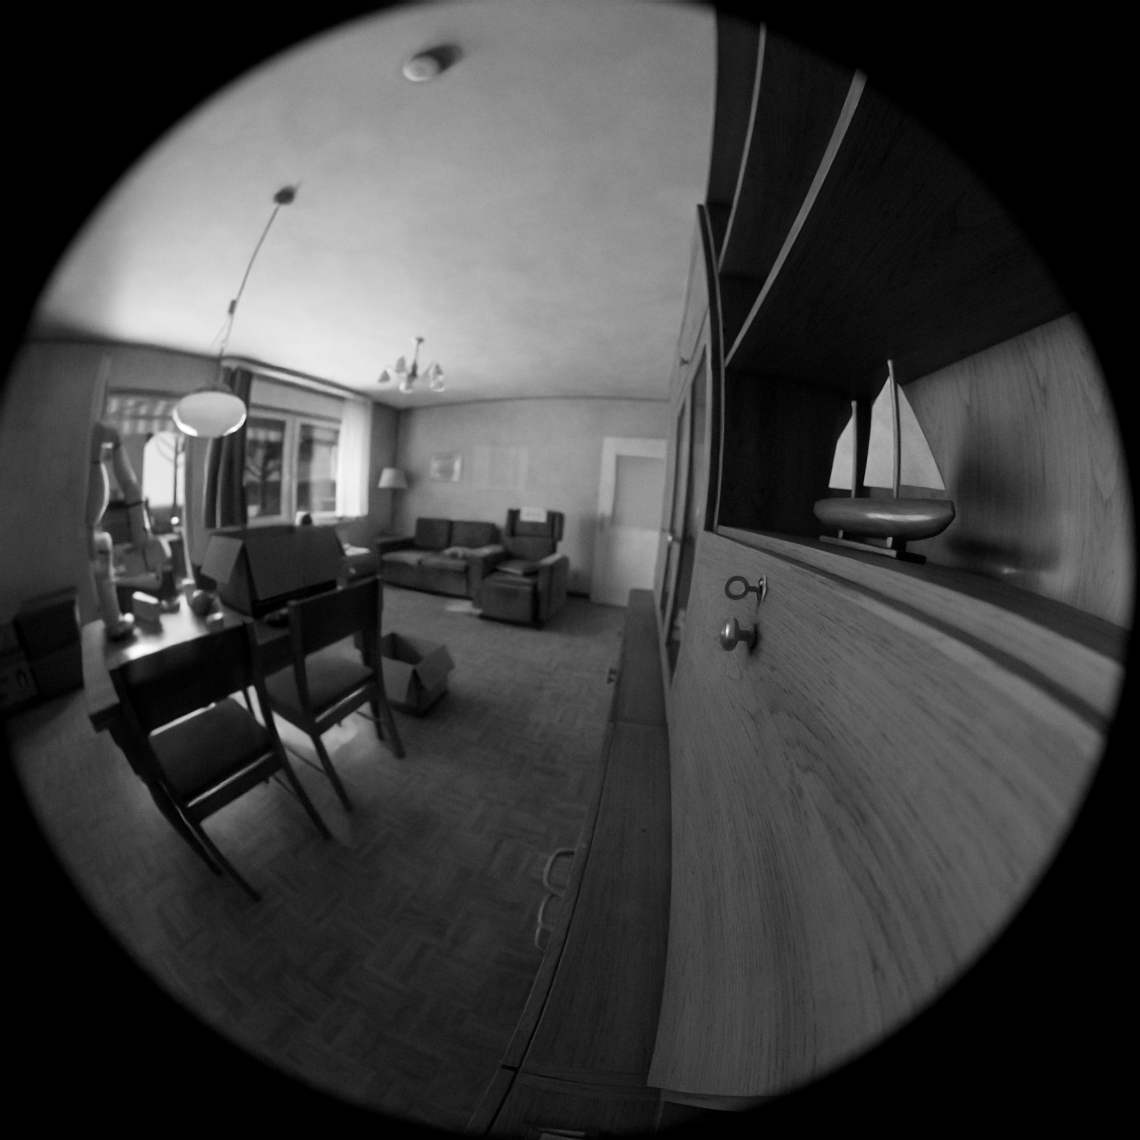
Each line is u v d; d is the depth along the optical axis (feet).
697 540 2.166
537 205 2.945
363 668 4.055
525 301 5.754
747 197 0.818
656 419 11.864
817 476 1.661
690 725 1.511
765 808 0.551
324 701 3.159
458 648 8.271
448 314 6.194
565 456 13.035
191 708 1.433
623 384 10.551
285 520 9.834
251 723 2.386
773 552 0.964
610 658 8.355
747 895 0.435
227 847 1.675
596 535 12.635
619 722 2.321
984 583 0.383
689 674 1.799
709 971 0.355
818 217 0.407
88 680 0.780
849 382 1.332
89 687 0.741
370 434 13.163
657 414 11.817
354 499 12.183
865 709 0.344
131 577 1.571
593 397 12.326
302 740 3.979
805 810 0.403
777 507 1.773
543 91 0.980
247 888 1.268
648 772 1.786
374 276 4.297
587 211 3.028
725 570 1.363
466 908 2.109
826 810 0.345
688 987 0.370
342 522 12.265
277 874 1.729
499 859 2.803
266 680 3.210
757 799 0.605
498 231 3.521
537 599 9.773
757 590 0.904
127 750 0.877
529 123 1.457
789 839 0.407
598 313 6.091
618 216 3.065
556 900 2.317
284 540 3.245
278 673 3.440
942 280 0.302
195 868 1.134
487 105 1.137
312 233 2.630
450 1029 0.742
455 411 13.920
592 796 1.613
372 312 5.627
